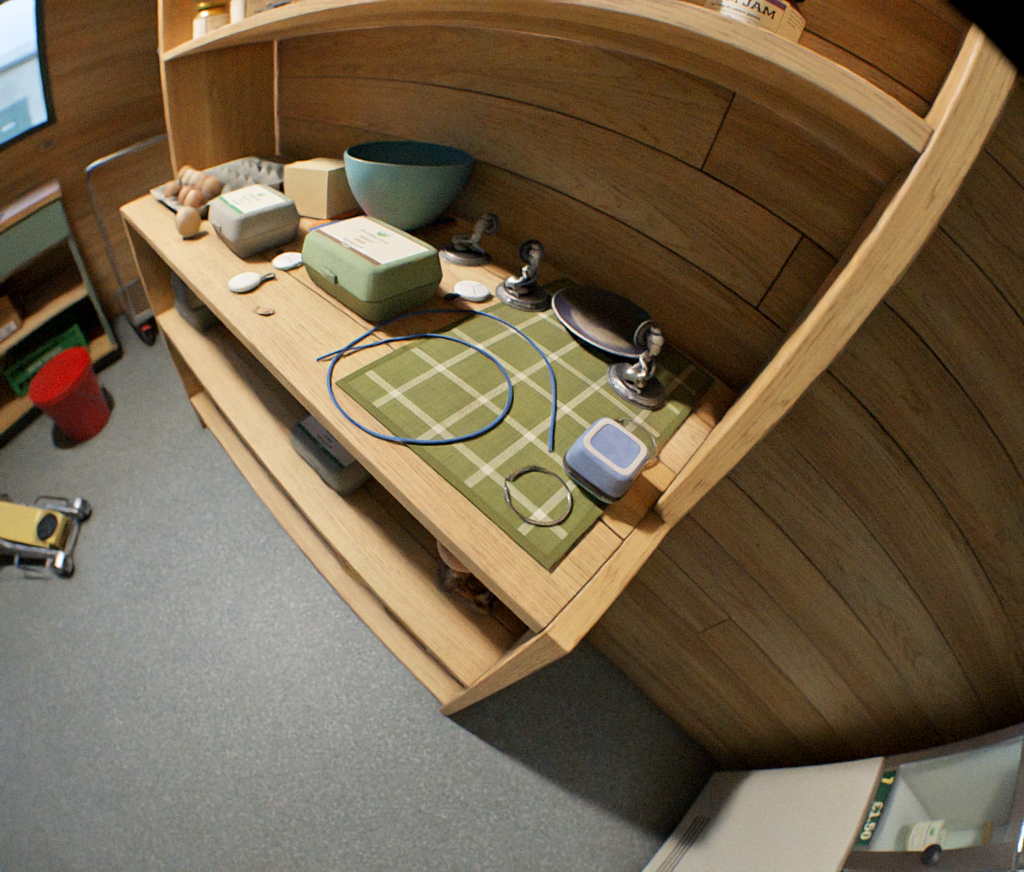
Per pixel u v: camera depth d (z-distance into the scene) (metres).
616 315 0.491
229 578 1.091
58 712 0.786
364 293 0.382
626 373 0.408
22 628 0.858
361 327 0.419
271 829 0.803
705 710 0.963
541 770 0.980
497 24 0.257
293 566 1.141
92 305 1.394
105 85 0.619
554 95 0.362
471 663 0.609
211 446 1.280
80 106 0.616
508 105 0.409
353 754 0.936
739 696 0.829
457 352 0.413
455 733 1.000
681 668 0.942
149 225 0.529
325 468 0.659
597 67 0.299
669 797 0.969
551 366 0.425
